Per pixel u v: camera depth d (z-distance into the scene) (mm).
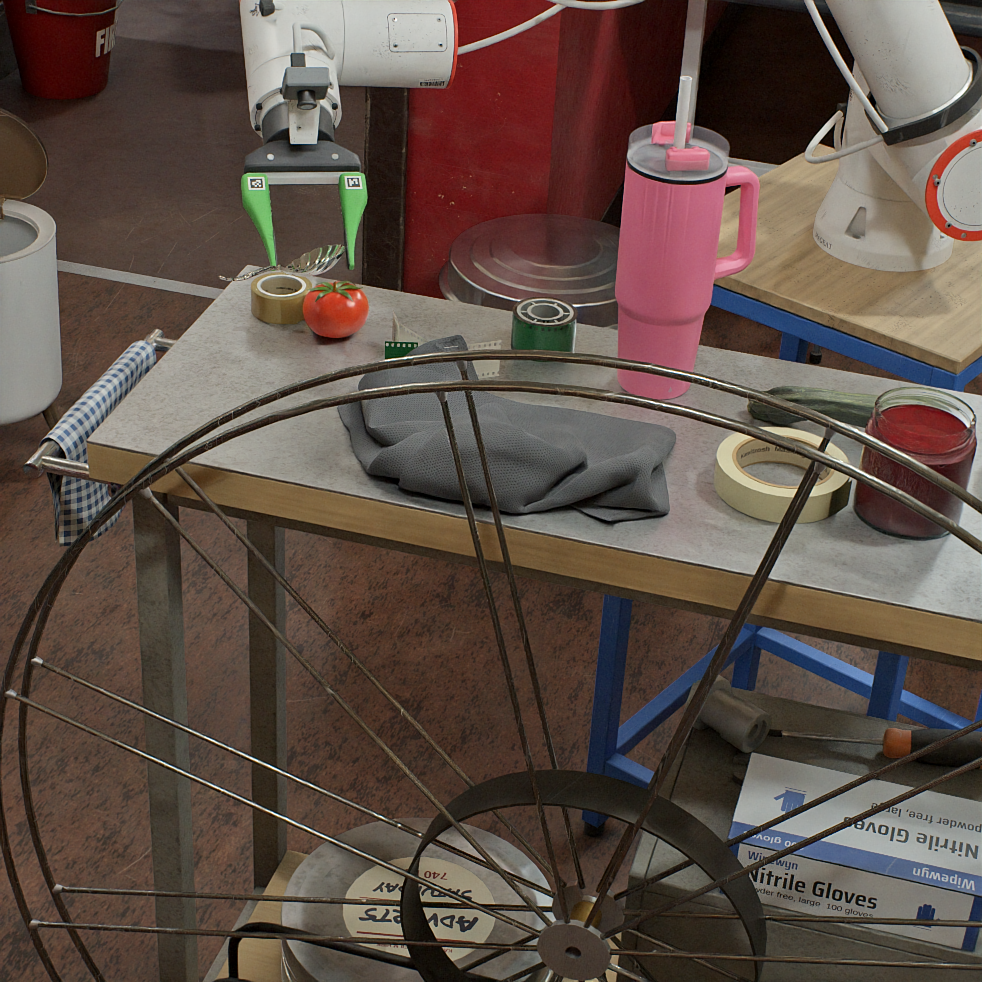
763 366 1757
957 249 2116
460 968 1746
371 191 3433
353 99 4605
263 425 1443
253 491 1572
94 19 4425
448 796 2574
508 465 1517
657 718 2532
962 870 1619
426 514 1537
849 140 2045
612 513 1529
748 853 1639
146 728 1772
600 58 3572
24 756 1761
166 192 4114
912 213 2043
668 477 1591
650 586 1512
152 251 3877
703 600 1505
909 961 1536
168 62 4748
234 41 4892
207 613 2883
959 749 1809
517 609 1525
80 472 1677
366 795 2567
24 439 3262
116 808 2520
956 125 1841
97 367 3478
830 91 4813
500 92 3289
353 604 2921
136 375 1835
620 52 3746
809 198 2209
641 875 1685
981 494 1594
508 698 2752
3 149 3033
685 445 1634
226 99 4566
